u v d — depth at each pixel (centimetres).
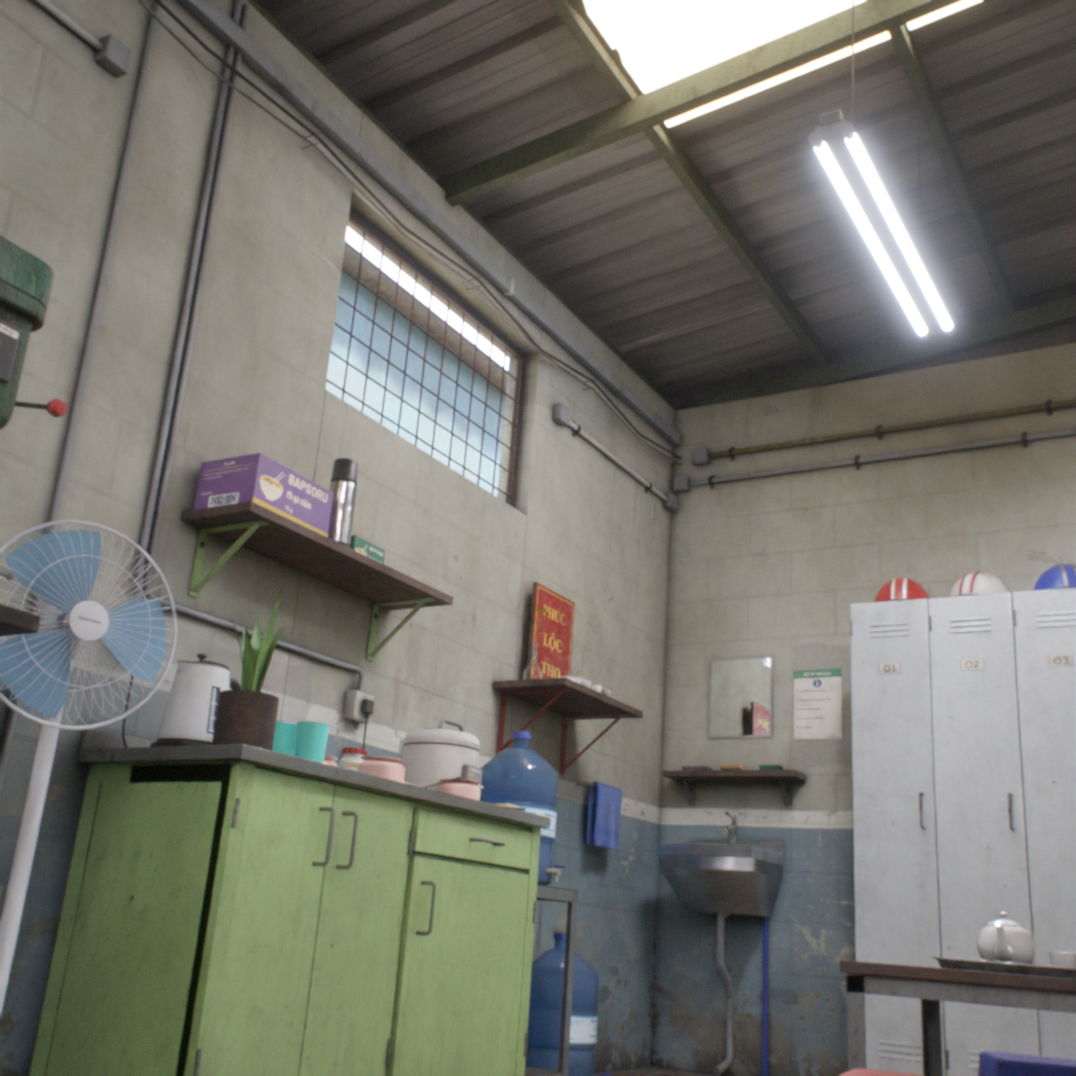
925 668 457.1
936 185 471.8
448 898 315.4
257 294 347.7
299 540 322.5
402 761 311.3
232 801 253.7
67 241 292.2
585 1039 400.5
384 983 289.8
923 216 487.0
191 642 312.7
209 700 280.7
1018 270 525.1
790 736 523.0
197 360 324.7
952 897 428.3
